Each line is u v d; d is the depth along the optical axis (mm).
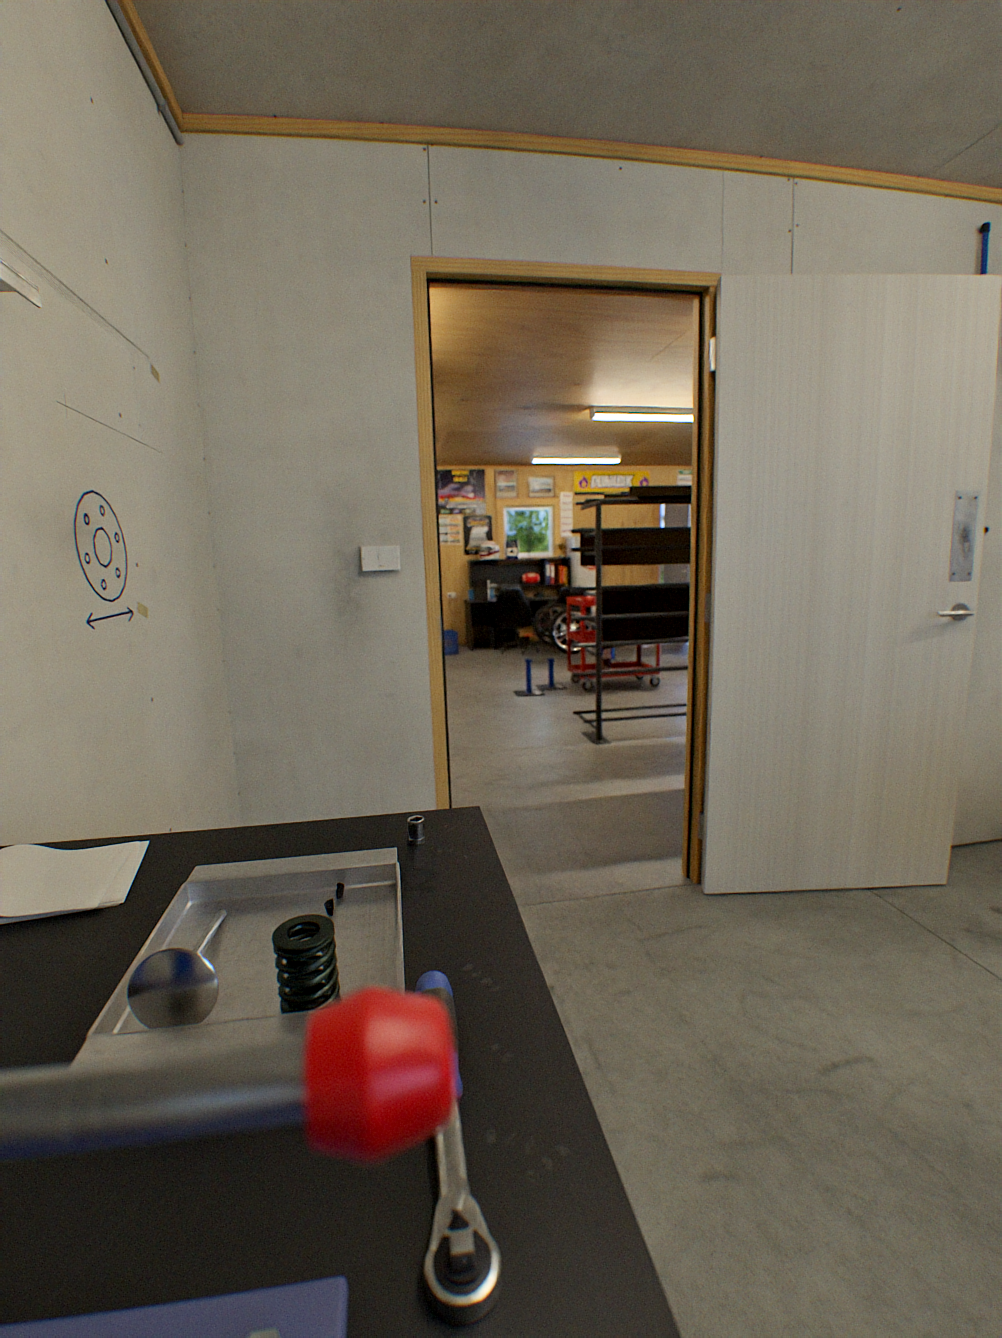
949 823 2174
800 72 1540
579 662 7397
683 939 1978
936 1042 1498
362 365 1828
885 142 1817
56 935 521
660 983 1774
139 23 1308
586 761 3775
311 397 1820
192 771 1543
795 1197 1141
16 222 868
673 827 2811
